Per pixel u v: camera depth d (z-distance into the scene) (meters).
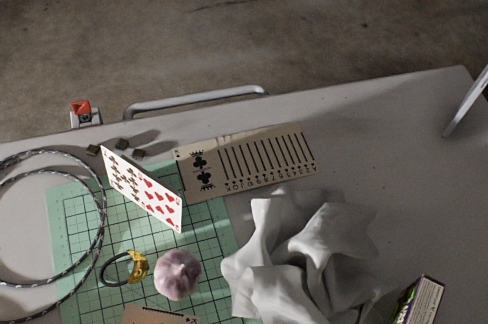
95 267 0.565
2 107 1.741
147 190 0.556
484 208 0.630
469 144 0.682
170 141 0.663
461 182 0.649
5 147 0.648
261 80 1.853
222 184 0.627
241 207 0.617
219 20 2.012
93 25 1.971
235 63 1.892
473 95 0.597
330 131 0.683
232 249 0.584
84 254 0.568
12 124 1.705
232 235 0.594
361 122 0.693
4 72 1.826
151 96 1.792
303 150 0.663
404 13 2.087
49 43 1.911
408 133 0.687
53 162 0.639
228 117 0.688
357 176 0.647
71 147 0.652
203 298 0.553
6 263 0.566
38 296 0.548
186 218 0.603
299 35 1.986
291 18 2.036
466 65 1.945
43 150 0.642
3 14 1.987
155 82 1.827
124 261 0.571
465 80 0.745
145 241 0.585
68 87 1.800
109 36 1.942
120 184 0.597
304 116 0.695
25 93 1.778
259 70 1.879
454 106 0.717
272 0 2.090
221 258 0.578
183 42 1.939
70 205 0.605
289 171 0.643
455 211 0.626
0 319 0.532
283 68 1.889
